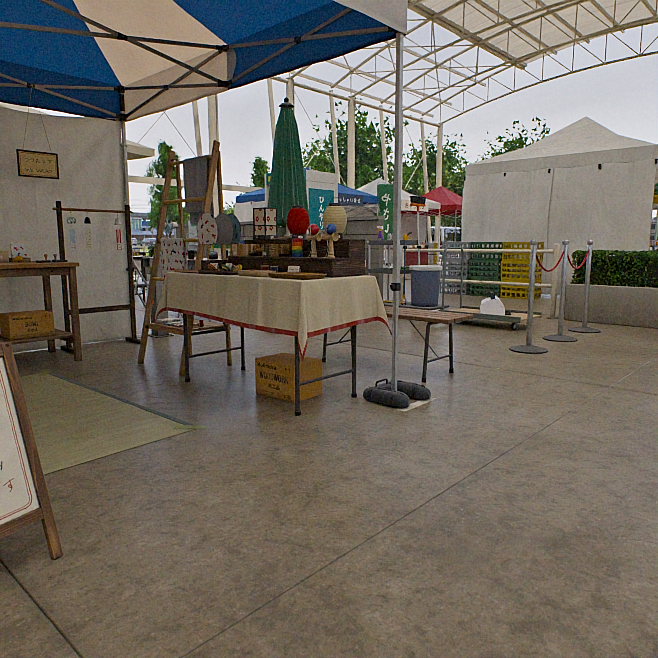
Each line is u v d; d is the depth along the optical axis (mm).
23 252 4179
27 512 1488
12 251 4128
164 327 3871
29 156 4275
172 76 4289
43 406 2958
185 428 2598
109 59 4429
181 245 3814
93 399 3088
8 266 3669
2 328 4007
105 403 3010
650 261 5669
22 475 1495
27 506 1491
